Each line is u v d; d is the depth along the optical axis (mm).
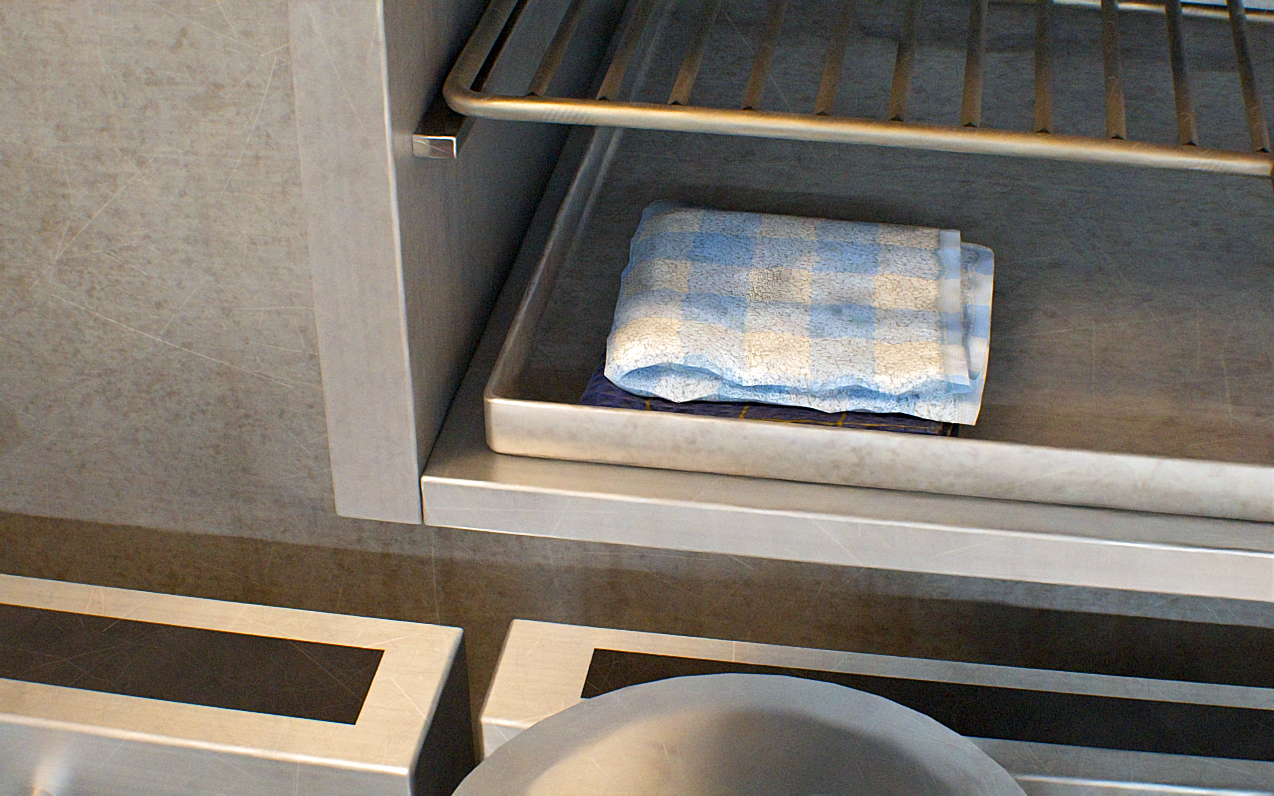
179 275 1233
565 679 1132
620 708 1019
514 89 792
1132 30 983
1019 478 680
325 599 1351
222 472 1309
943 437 678
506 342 726
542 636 1161
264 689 1125
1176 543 667
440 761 1134
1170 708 1105
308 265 1215
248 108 1165
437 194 693
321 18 614
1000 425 717
